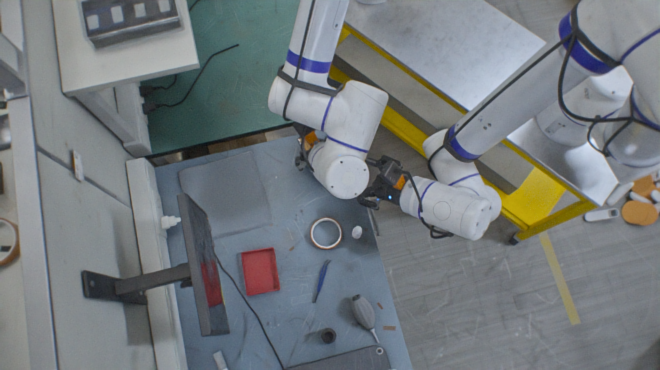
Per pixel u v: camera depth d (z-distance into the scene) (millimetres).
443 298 2056
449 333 2018
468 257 2105
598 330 2031
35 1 993
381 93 1072
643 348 2014
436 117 1932
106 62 1030
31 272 782
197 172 1375
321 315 1294
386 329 1287
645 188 2129
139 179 1293
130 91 1362
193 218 1007
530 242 2127
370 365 1239
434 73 1565
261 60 1496
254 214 1357
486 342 2010
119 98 1356
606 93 1245
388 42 1593
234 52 1502
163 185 1383
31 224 803
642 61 739
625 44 757
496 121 1048
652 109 758
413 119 1991
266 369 1255
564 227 2148
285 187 1388
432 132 1968
